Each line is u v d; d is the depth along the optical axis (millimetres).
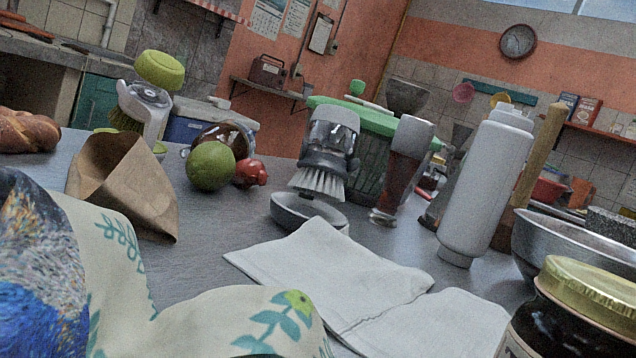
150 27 2502
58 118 1763
